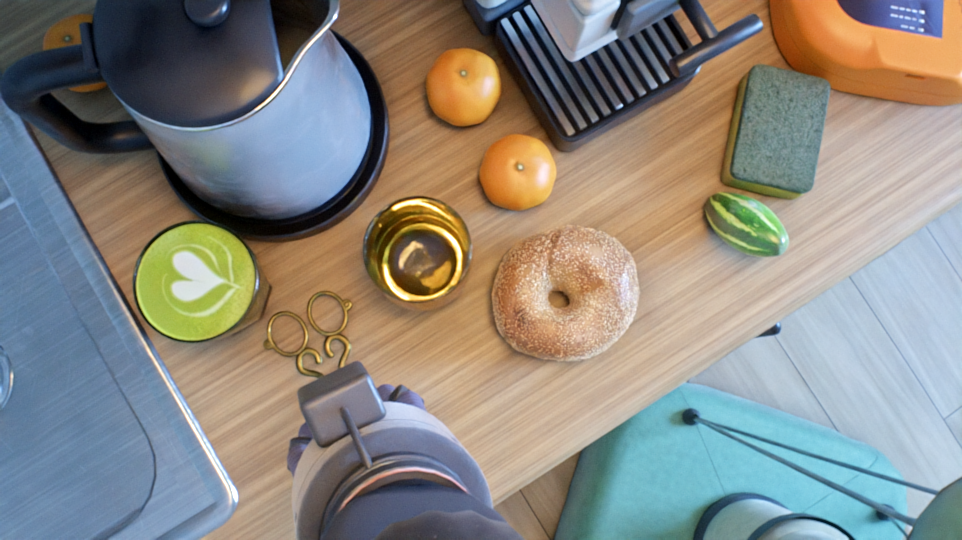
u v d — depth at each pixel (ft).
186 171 1.886
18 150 2.281
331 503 1.147
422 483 1.092
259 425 2.208
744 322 2.272
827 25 2.172
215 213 2.221
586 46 1.710
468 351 2.245
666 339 2.261
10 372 2.752
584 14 1.540
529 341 2.109
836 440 4.619
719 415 4.574
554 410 2.230
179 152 1.744
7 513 2.697
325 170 2.020
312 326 2.207
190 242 1.977
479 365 2.241
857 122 2.353
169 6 1.588
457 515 0.889
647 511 4.499
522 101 2.340
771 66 2.260
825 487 4.536
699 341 2.263
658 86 2.313
